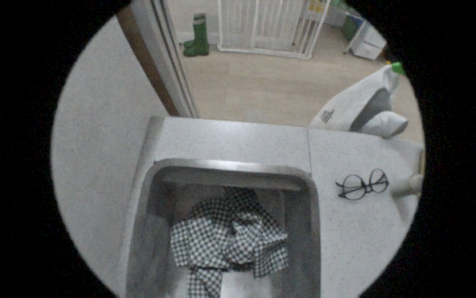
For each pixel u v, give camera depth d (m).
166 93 0.428
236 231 0.434
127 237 0.275
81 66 0.165
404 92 1.702
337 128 0.431
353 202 0.314
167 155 0.335
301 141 0.358
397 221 0.300
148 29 0.253
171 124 0.361
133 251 0.267
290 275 0.362
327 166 0.340
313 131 0.369
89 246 0.196
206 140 0.350
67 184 0.166
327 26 2.064
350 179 0.331
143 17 0.230
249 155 0.342
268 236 0.435
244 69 1.647
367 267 0.268
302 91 1.575
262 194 0.478
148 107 0.352
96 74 0.196
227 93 1.527
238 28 1.608
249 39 1.711
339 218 0.302
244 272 0.403
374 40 1.548
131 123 0.296
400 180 0.334
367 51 1.719
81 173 0.190
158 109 0.400
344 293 0.251
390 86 0.343
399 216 0.304
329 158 0.347
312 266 0.271
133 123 0.303
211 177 0.361
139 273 0.268
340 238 0.289
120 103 0.259
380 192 0.312
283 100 1.524
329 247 0.283
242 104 1.489
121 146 0.273
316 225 0.296
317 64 1.734
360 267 0.269
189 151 0.340
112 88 0.234
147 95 0.342
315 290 0.255
